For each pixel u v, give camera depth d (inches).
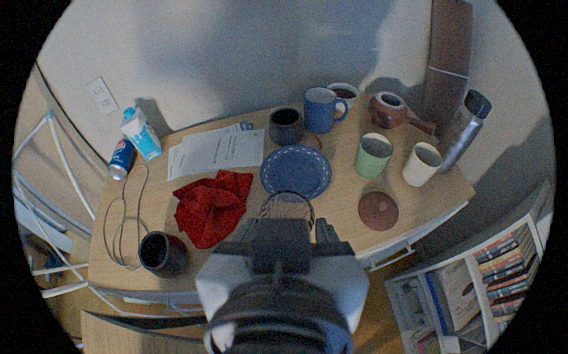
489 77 14.46
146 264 9.91
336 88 20.49
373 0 13.70
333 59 19.24
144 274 11.35
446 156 13.19
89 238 34.18
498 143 16.11
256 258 3.69
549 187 6.80
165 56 14.50
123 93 15.52
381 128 18.71
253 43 16.18
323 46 17.79
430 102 19.79
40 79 7.44
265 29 15.27
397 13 14.86
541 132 7.95
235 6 12.80
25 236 25.98
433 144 17.00
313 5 13.98
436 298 20.03
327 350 2.54
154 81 16.05
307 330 2.37
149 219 14.26
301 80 20.77
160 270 9.51
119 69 13.36
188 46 14.57
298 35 16.39
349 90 20.16
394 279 31.88
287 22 15.09
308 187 14.92
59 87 10.46
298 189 14.88
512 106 12.07
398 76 22.35
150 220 14.20
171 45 13.88
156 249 11.97
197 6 11.80
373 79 22.28
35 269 22.33
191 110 20.27
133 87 15.54
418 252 39.41
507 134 14.13
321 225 7.42
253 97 21.19
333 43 17.64
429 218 12.52
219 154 17.92
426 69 21.73
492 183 18.21
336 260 4.19
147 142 16.82
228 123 20.75
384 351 26.65
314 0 13.56
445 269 20.32
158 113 19.10
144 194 15.87
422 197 13.67
